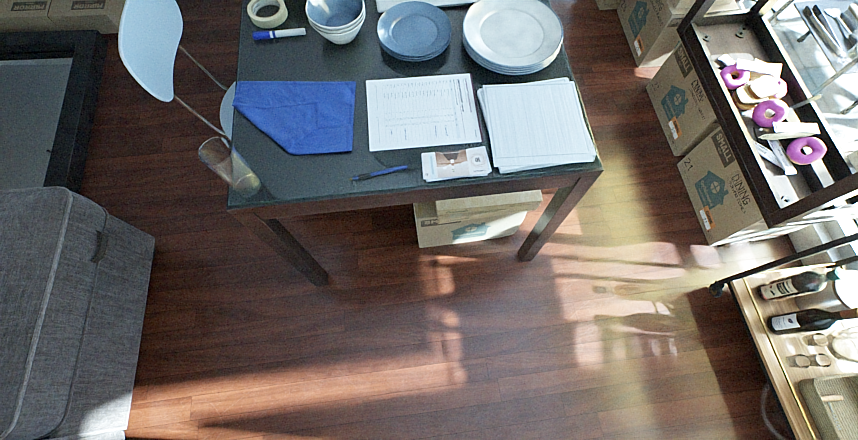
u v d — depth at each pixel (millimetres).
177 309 1571
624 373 1521
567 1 2254
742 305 1484
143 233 1554
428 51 1039
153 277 1616
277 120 986
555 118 986
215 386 1470
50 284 1131
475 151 958
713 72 1576
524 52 1051
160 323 1549
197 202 1743
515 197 1331
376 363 1514
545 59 1020
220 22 2134
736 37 1710
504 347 1547
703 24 1723
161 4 1145
